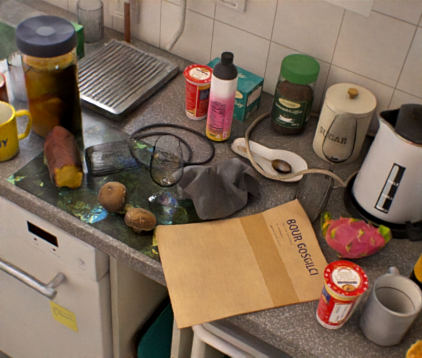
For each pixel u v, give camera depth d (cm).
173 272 108.9
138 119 139.0
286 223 118.4
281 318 104.8
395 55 128.0
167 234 114.1
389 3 122.2
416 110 109.8
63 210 117.3
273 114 138.2
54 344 159.0
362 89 130.8
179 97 146.3
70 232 117.8
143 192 122.7
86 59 149.4
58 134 123.5
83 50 152.7
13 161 125.6
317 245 116.2
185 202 121.9
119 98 140.2
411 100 132.1
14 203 126.2
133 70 148.1
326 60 137.1
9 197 122.1
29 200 118.7
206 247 113.4
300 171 122.6
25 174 123.2
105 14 163.1
